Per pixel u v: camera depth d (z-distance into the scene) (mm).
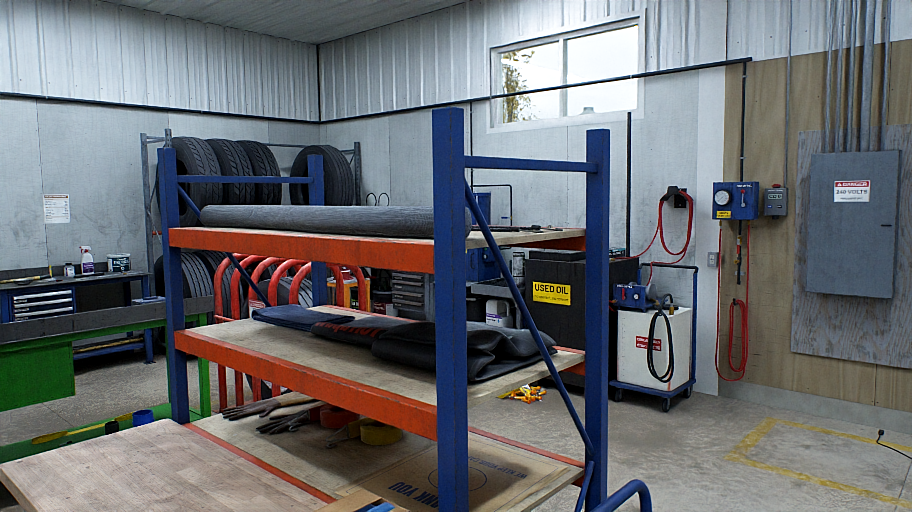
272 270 6629
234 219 1932
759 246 4616
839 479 3464
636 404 4733
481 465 1713
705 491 3347
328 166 7188
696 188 4897
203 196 5937
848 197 4084
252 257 4492
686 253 4990
